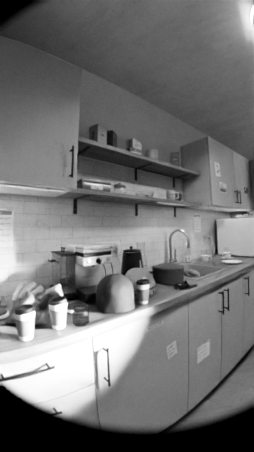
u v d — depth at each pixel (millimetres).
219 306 1341
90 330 685
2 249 1020
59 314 670
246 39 1201
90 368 682
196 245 2249
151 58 1408
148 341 884
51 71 954
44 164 900
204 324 1200
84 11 1007
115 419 709
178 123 2276
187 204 1826
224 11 1005
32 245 1129
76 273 1045
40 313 787
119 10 1020
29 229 1128
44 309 835
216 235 2581
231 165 2313
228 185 2195
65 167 967
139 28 1152
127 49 1319
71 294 972
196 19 1081
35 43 1194
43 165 896
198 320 1160
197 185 2044
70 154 991
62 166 958
